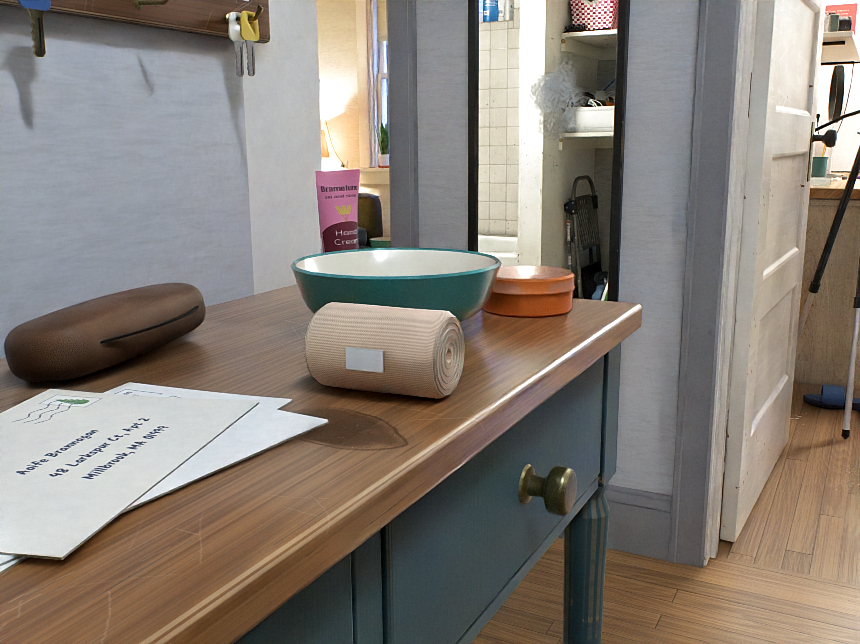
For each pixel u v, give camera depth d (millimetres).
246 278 769
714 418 1821
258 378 496
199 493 334
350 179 760
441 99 1975
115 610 251
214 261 730
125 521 310
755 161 1798
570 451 621
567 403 604
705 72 1684
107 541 295
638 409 1897
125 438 386
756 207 1814
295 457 372
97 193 614
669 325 1829
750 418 1983
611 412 706
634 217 1819
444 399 453
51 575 272
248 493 334
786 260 2233
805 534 2040
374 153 5944
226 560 281
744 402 1905
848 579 1831
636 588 1803
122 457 362
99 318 493
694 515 1872
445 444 394
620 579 1840
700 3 1660
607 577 1849
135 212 647
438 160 2009
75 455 365
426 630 430
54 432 395
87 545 292
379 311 452
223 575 271
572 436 622
